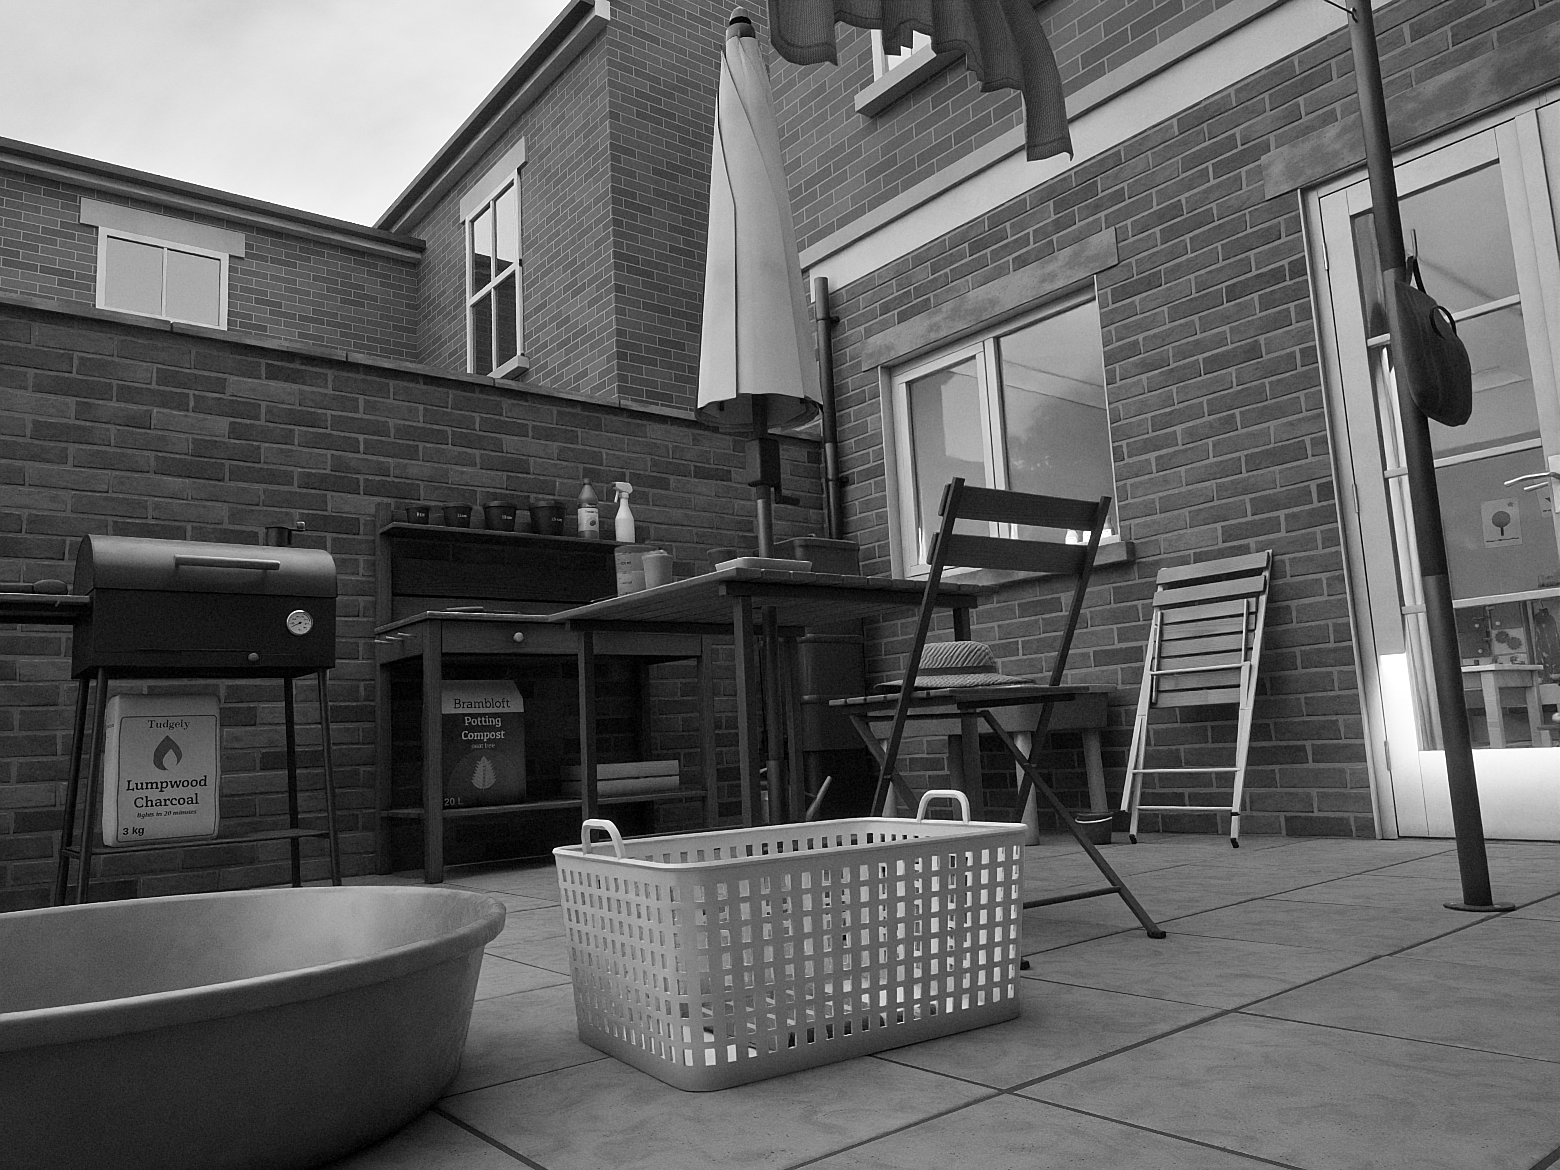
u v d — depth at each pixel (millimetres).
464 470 4327
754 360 2693
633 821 4575
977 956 1459
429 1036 1171
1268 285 3738
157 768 2991
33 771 3331
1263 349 3744
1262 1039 1338
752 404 2826
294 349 3960
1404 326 2189
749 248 2765
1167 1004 1526
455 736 3806
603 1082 1299
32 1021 870
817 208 5617
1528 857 2815
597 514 4504
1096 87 4290
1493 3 3242
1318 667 3549
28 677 3355
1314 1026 1382
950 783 4740
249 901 1679
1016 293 4576
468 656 3741
